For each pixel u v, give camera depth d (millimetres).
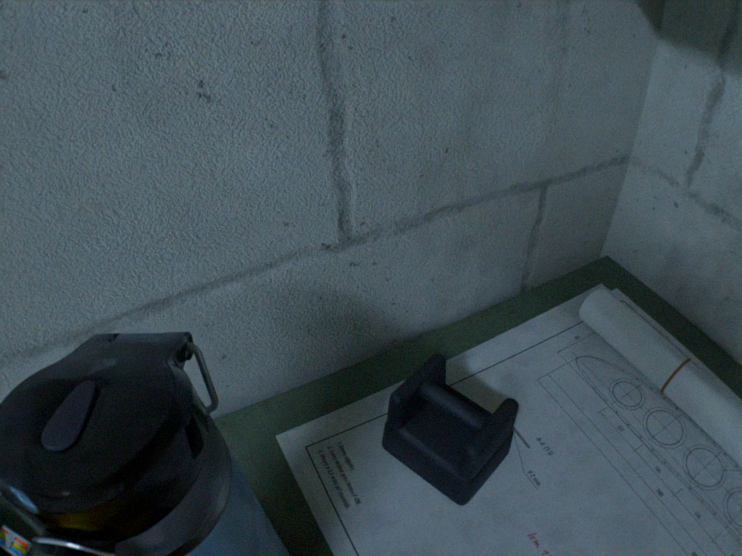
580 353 460
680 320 486
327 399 436
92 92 227
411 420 363
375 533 337
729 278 423
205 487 147
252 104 278
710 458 353
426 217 408
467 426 328
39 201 248
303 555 326
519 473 367
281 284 380
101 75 224
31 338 297
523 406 417
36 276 274
